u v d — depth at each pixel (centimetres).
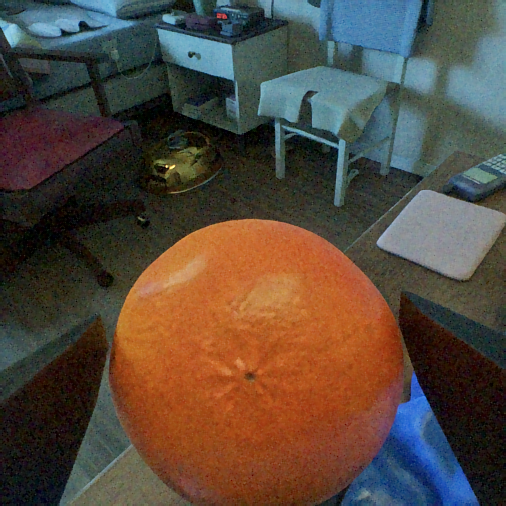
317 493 9.5
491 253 51.2
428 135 208.4
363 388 9.1
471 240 51.9
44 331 152.8
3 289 169.7
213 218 200.0
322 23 202.8
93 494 32.6
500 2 164.3
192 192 217.4
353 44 199.0
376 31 188.1
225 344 9.0
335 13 198.5
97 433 123.5
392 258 51.2
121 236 192.4
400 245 51.7
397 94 196.0
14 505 7.6
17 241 163.6
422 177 219.7
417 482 31.3
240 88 220.4
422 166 217.1
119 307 160.1
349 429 9.1
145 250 184.5
